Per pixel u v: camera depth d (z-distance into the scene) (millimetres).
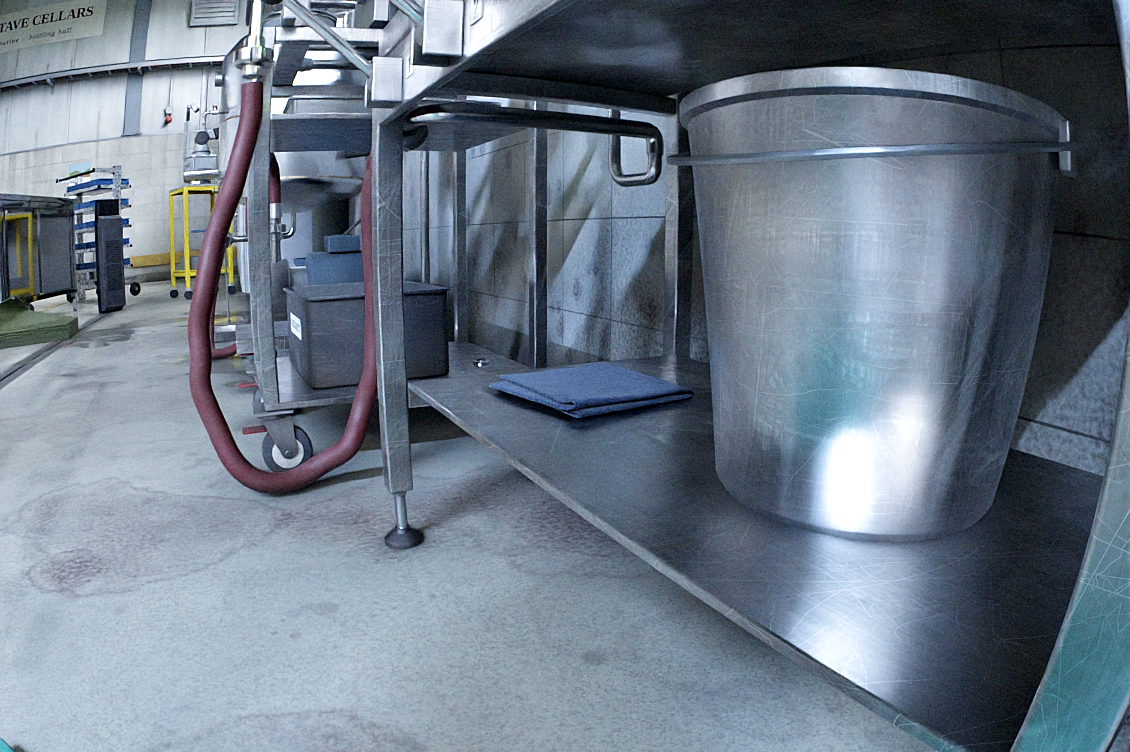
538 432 554
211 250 807
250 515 839
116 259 3745
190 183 4392
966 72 588
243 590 645
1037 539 320
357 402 950
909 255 288
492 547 783
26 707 378
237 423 1277
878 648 242
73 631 509
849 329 313
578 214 1379
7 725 346
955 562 307
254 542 760
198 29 7166
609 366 767
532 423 581
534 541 801
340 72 2367
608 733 463
